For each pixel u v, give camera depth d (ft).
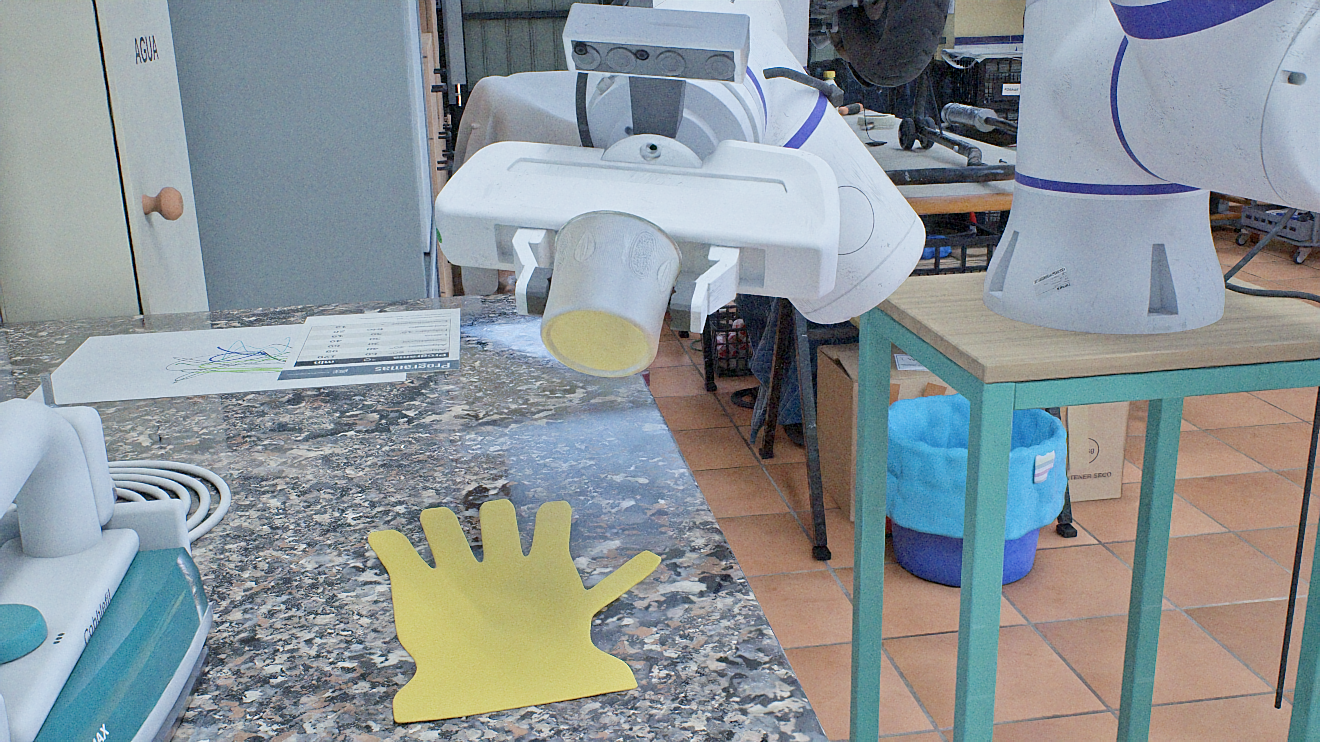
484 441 2.916
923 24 8.666
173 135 4.766
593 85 15.967
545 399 3.202
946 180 8.039
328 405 3.196
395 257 5.436
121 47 4.105
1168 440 4.303
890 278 2.600
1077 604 8.138
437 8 19.006
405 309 4.139
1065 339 3.318
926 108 18.395
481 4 19.093
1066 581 8.448
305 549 2.373
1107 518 9.410
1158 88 2.854
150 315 4.137
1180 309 3.351
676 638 2.018
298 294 5.415
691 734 1.760
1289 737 3.716
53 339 3.874
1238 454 10.594
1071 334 3.362
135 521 1.964
